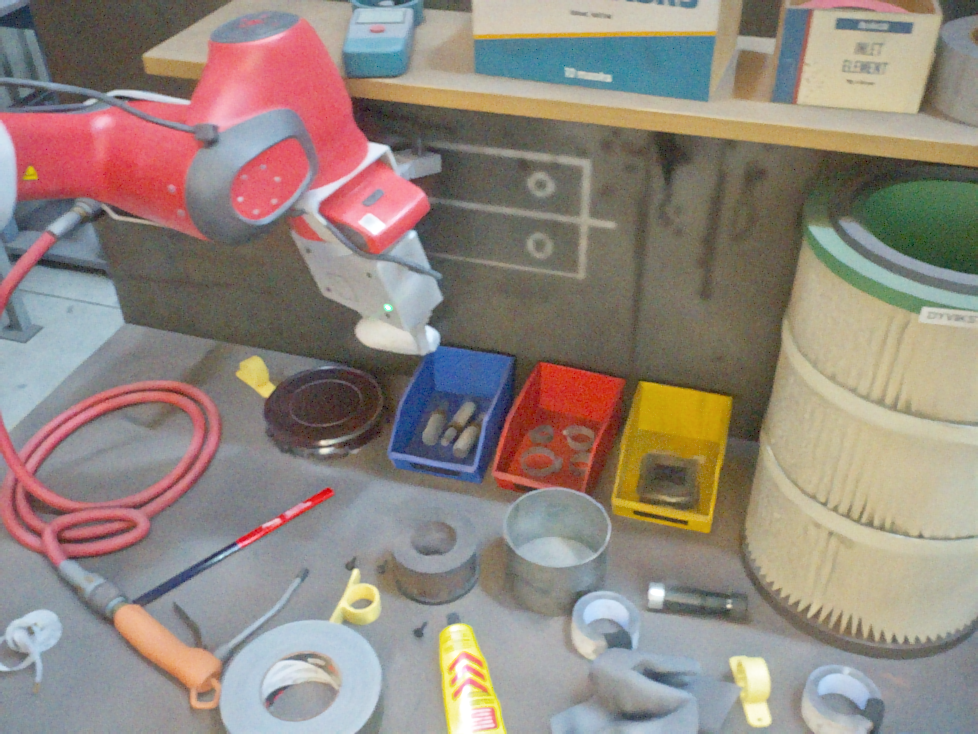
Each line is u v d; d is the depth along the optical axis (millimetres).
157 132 710
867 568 899
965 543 826
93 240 3199
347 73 826
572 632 943
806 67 749
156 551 1044
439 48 884
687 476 1103
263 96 705
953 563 849
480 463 1097
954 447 776
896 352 764
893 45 724
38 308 3010
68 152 717
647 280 1087
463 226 1120
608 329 1142
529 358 1205
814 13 725
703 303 1082
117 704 897
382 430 1194
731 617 953
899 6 805
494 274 1146
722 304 1075
